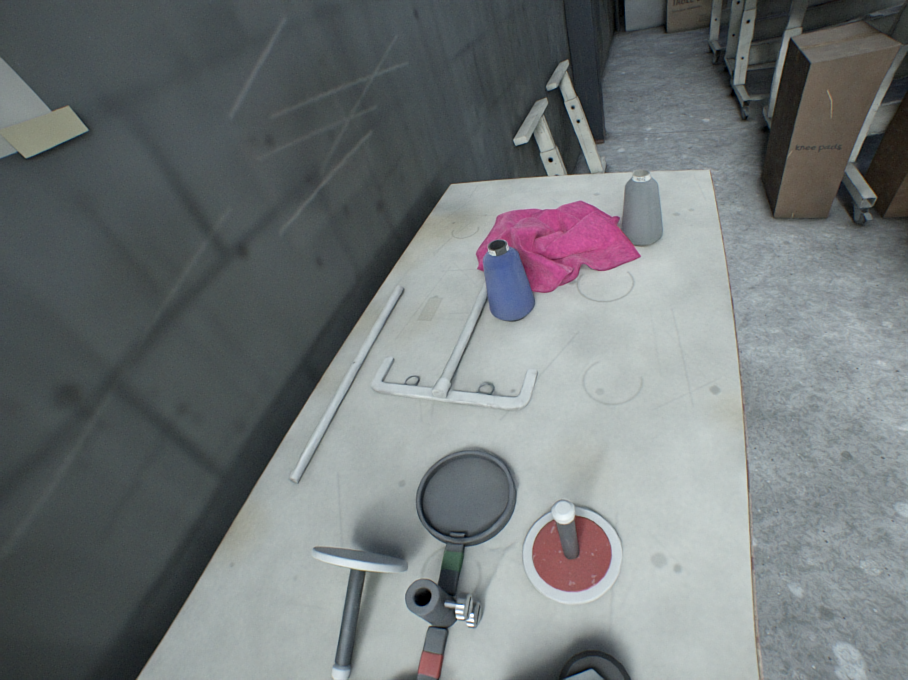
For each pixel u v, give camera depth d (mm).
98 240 374
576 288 631
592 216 687
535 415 500
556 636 335
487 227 814
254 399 567
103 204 375
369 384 607
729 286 554
